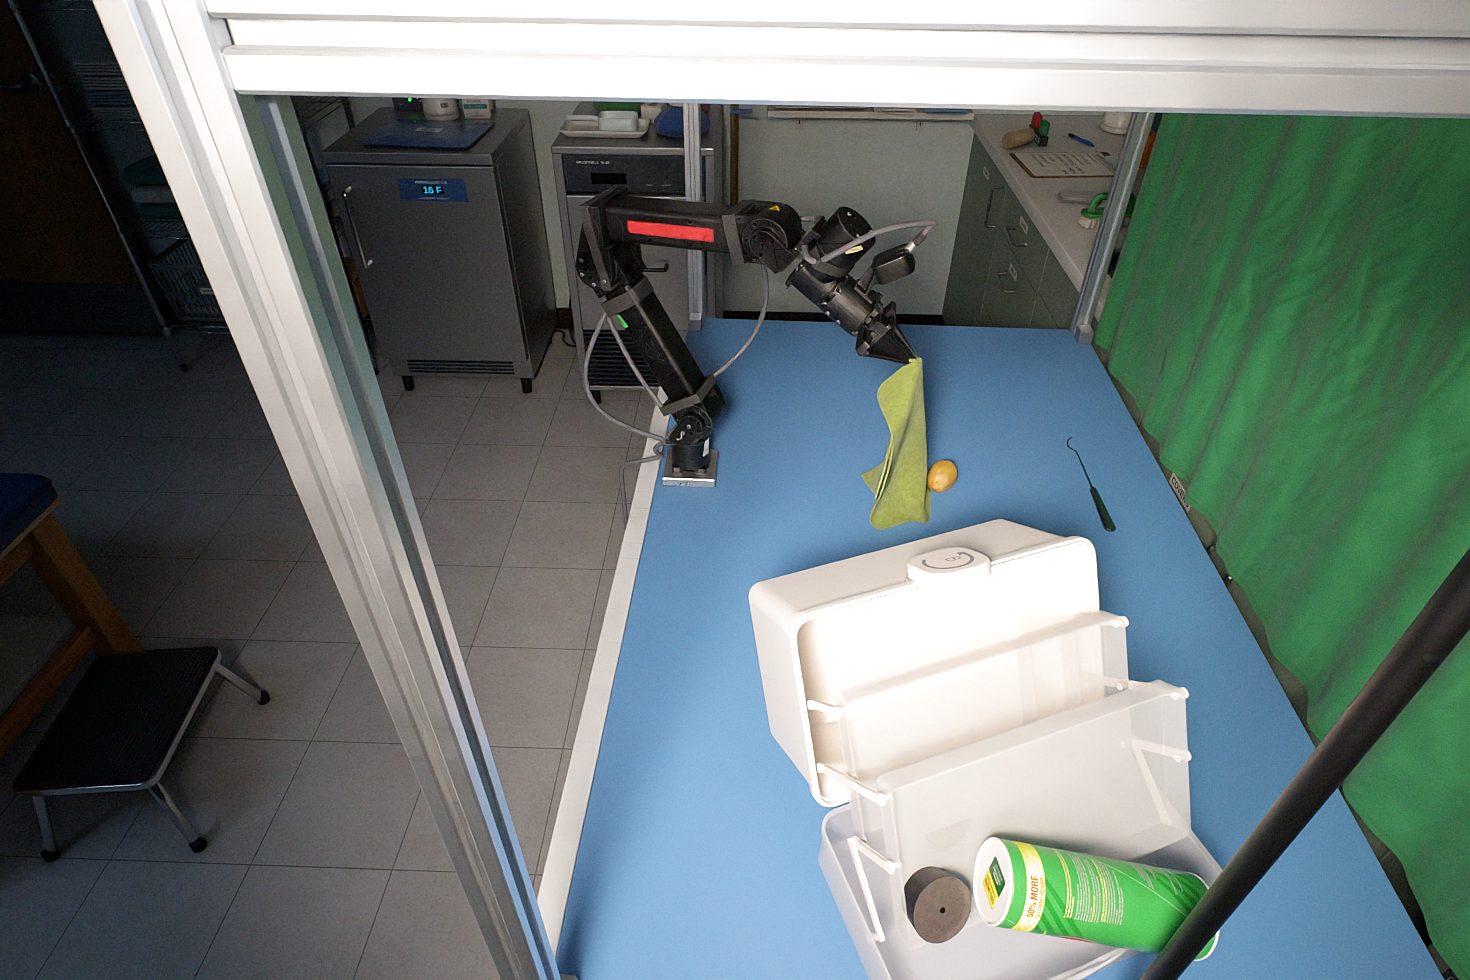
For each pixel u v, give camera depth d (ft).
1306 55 0.698
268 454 9.540
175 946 5.400
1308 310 3.418
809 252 3.391
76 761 5.598
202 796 6.223
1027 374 5.232
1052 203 7.628
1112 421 4.829
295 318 0.891
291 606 7.715
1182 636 3.565
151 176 9.640
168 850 5.899
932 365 5.314
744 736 3.172
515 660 7.231
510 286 9.450
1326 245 3.312
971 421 4.824
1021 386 5.122
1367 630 2.955
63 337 11.647
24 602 7.744
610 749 3.126
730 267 11.233
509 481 9.168
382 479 1.107
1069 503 4.252
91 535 8.463
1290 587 3.431
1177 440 4.380
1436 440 2.712
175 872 5.777
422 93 0.740
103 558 8.203
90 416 10.128
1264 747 3.142
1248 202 3.873
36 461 9.424
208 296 10.556
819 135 10.126
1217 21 0.668
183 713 5.914
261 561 8.177
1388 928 2.632
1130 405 5.703
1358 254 3.083
